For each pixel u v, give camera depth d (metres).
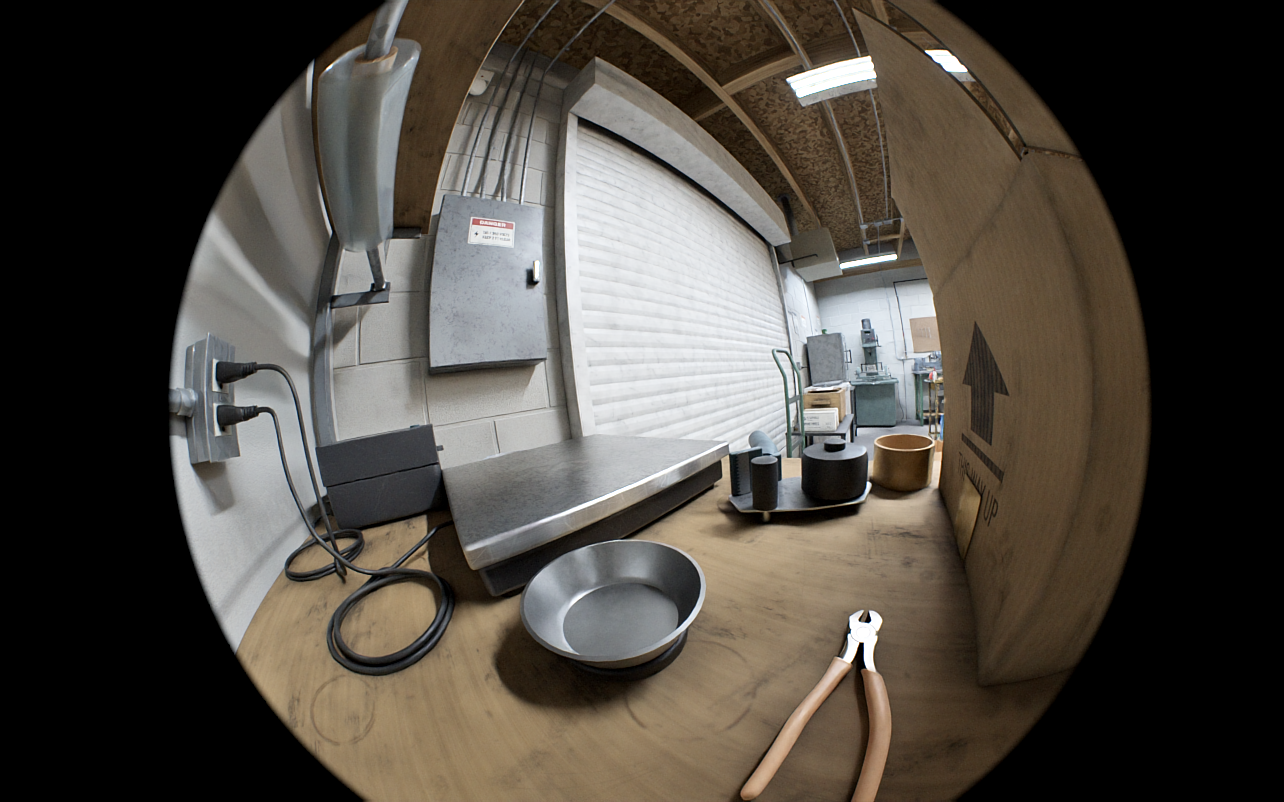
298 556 0.103
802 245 2.604
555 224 0.883
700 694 0.084
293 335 0.177
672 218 1.381
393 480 0.272
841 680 0.069
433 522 0.285
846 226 3.141
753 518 0.260
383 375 0.504
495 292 0.664
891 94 0.050
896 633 0.080
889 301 3.657
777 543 0.207
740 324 1.846
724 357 1.652
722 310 1.690
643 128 0.981
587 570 0.167
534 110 0.676
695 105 1.193
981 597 0.055
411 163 0.224
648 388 1.164
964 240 0.078
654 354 1.210
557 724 0.065
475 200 0.574
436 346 0.550
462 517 0.176
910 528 0.162
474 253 0.604
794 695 0.071
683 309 1.385
